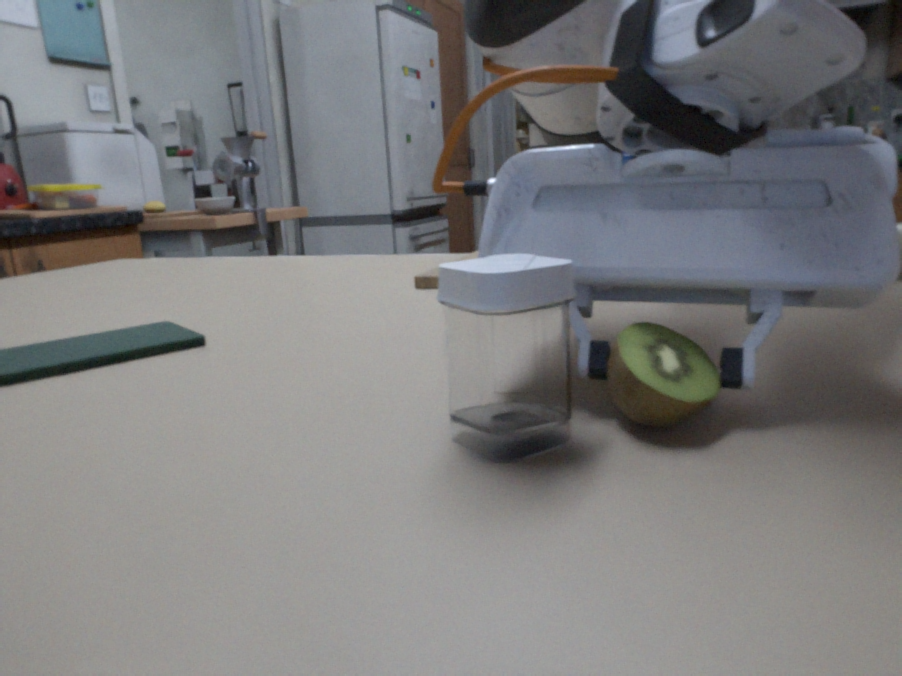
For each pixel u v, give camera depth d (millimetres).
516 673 172
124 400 420
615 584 206
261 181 3450
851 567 208
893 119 3473
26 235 1563
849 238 306
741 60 310
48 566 235
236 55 3992
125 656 187
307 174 3446
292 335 575
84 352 516
